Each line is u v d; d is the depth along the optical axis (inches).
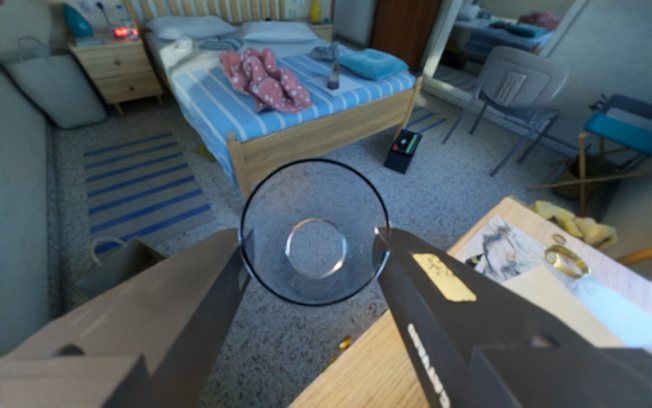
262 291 43.88
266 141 45.76
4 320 29.63
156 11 78.48
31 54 67.00
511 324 2.27
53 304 37.99
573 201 67.64
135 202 55.73
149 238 49.51
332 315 41.91
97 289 38.68
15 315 31.33
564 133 82.36
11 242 36.72
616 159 75.32
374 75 58.41
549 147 86.66
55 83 65.35
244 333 39.00
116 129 75.39
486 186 69.39
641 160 72.58
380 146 79.73
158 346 1.97
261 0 93.92
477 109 99.41
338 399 10.26
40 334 2.08
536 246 16.59
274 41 78.51
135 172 62.55
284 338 38.92
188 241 49.88
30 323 32.79
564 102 79.13
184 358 2.17
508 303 2.55
